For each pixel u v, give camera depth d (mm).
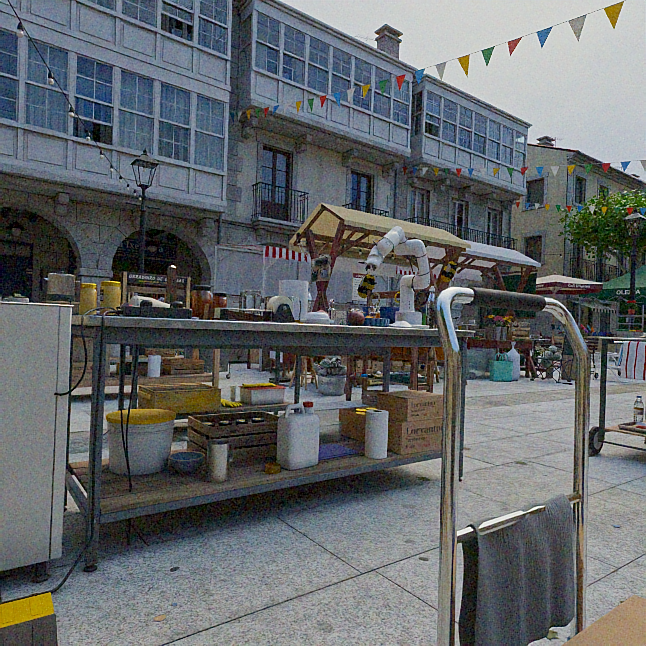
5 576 1590
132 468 2023
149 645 1276
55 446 1552
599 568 1794
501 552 837
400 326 2520
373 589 1584
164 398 3528
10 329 1476
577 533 973
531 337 13759
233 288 10869
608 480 2895
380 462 2402
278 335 2055
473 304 835
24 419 1502
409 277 2729
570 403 6157
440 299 780
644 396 7217
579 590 969
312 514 2192
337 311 2322
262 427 2351
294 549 1844
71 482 1968
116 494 1797
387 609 1475
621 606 866
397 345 2466
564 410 5554
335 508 2275
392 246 2468
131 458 2019
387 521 2144
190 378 5550
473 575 825
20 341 1492
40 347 1523
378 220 7142
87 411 4468
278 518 2141
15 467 1492
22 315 1493
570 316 993
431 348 4985
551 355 8875
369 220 6956
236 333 1941
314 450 2248
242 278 10989
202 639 1307
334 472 2234
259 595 1524
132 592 1519
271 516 2155
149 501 1747
